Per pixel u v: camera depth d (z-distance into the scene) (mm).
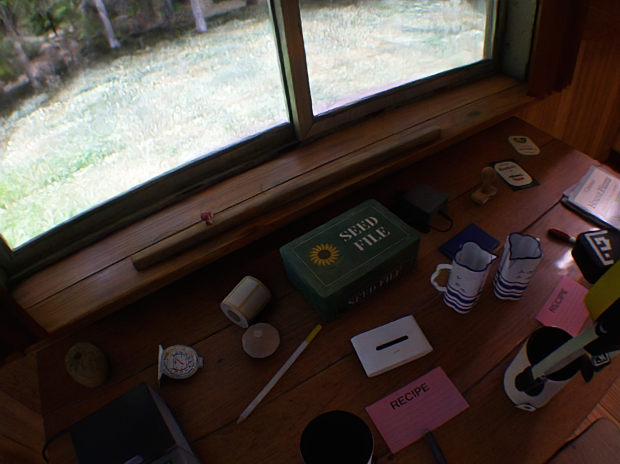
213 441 482
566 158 826
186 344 604
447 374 507
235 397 528
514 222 698
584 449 591
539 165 818
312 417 493
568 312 533
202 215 634
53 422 512
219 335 610
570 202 696
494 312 566
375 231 628
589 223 663
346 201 809
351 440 437
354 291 584
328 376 535
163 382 557
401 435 454
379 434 462
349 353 560
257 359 571
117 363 589
